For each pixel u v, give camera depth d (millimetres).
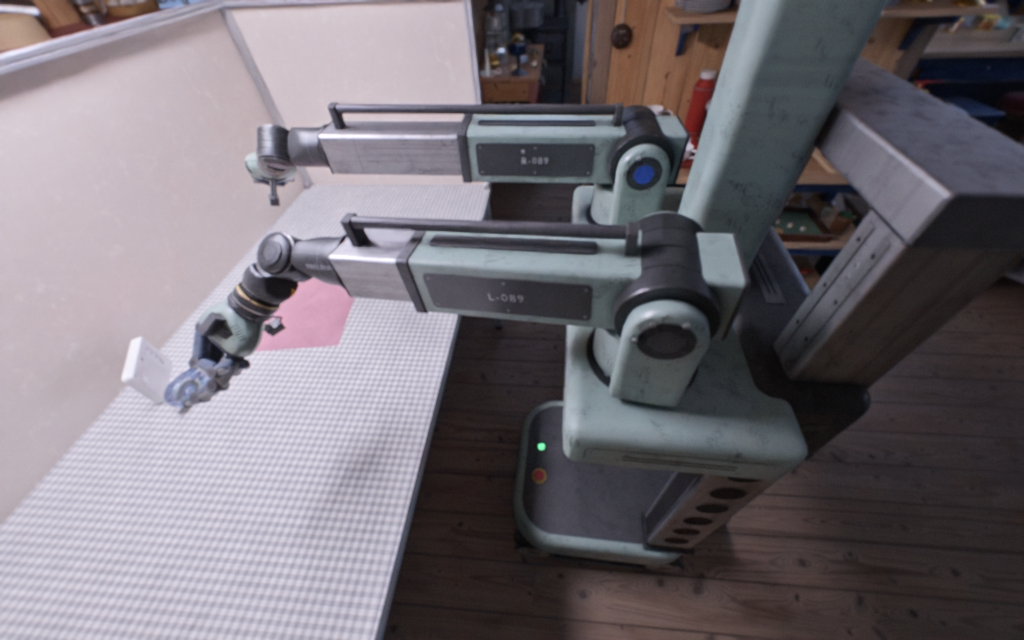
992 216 286
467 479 1492
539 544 1132
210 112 1078
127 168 873
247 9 1109
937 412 1604
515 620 1191
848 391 459
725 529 1339
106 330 840
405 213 1344
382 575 611
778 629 1152
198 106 1042
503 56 2703
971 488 1399
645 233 416
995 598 1182
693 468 466
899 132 352
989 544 1279
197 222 1048
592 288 396
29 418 720
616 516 1144
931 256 325
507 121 630
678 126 612
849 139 385
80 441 792
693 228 414
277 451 761
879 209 343
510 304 440
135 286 897
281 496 701
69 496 716
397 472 723
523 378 1800
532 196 2924
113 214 848
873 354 421
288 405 832
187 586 611
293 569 622
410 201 1399
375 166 663
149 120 918
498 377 1810
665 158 574
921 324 381
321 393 849
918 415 1599
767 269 608
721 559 1279
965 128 352
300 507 687
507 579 1265
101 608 596
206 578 618
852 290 373
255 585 609
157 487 721
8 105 681
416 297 467
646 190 613
